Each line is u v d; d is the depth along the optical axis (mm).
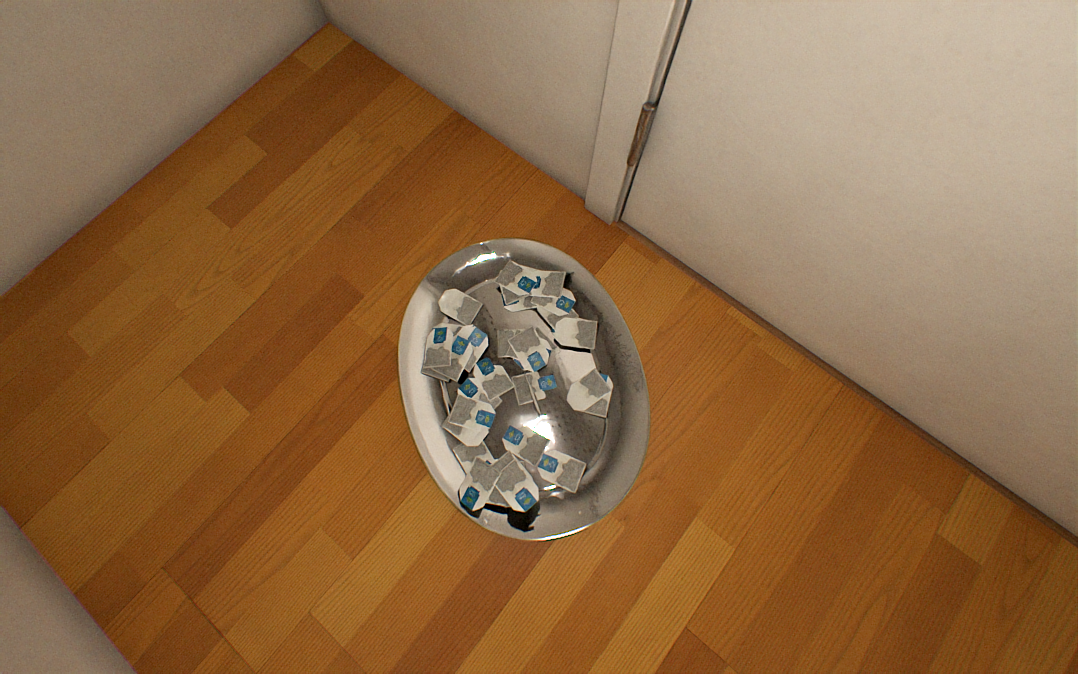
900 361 571
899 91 344
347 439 674
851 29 334
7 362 717
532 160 788
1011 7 272
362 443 672
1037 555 614
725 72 426
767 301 658
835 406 674
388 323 723
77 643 576
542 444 658
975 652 585
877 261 477
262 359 711
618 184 653
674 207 632
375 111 836
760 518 634
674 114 505
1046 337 419
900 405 640
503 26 575
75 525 649
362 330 720
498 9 557
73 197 744
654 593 611
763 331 707
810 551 621
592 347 689
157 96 748
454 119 827
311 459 668
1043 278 380
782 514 635
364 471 661
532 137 731
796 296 607
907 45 319
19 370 714
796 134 427
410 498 650
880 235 451
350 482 658
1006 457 579
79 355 718
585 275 714
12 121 631
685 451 660
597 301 708
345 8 810
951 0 287
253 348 716
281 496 654
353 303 733
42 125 658
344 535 638
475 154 806
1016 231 366
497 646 597
